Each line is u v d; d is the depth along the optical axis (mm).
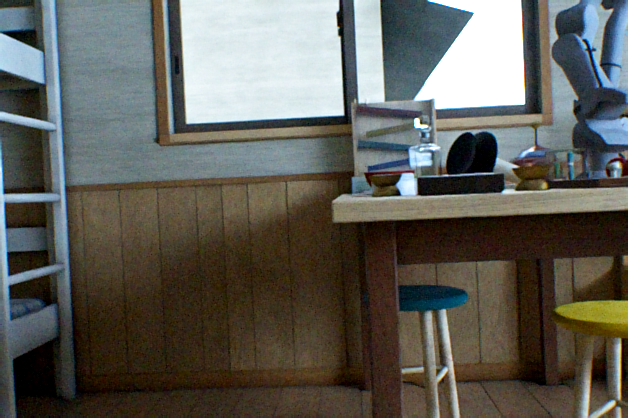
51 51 2560
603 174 1447
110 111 2668
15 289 2708
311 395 2503
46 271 2426
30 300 2531
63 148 2684
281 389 2598
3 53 2263
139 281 2672
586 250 1103
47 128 2499
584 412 1486
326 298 2622
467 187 1070
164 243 2661
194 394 2586
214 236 2647
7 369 2125
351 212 1050
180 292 2661
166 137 2645
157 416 2345
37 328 2415
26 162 2696
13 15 2629
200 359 2662
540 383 2502
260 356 2645
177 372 2667
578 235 1103
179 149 2652
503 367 2577
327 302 2622
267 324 2640
